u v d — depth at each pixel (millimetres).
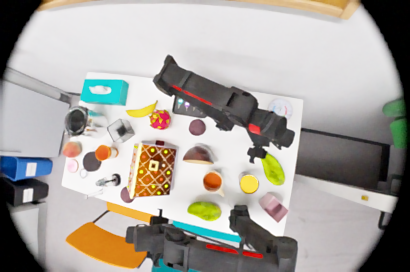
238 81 768
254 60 581
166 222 586
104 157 803
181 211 774
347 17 295
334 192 622
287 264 309
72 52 747
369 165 1340
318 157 1408
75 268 1559
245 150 770
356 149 1371
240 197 750
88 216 1601
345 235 1302
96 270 1531
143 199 802
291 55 507
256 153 542
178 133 816
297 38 430
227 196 757
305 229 1355
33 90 1334
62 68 987
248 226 521
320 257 1309
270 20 393
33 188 1495
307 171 1407
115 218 1565
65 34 593
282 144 481
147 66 788
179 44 571
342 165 1373
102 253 776
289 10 350
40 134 1440
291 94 787
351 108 775
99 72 969
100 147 780
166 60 476
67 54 775
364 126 978
